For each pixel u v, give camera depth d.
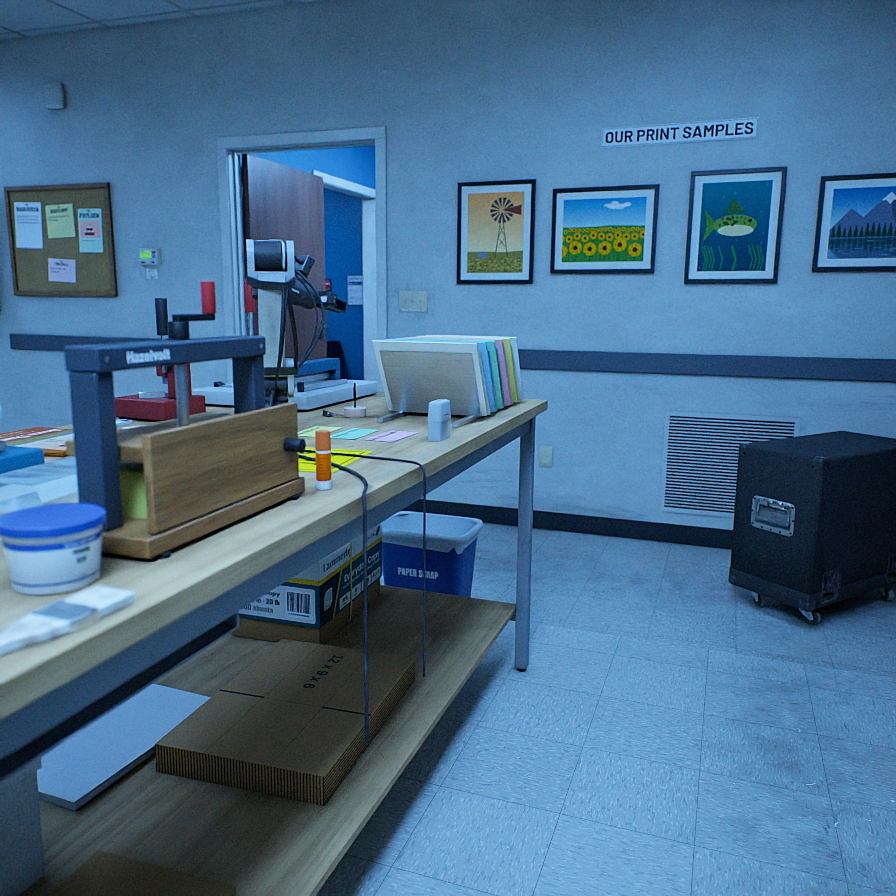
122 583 0.860
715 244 3.709
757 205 3.622
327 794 1.576
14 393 5.371
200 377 4.837
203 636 1.090
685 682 2.548
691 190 3.699
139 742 1.752
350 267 7.860
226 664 2.163
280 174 4.957
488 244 4.077
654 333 3.879
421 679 2.084
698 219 3.716
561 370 4.067
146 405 1.970
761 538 3.060
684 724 2.296
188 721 1.752
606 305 3.935
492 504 4.319
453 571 2.842
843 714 2.366
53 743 0.830
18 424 5.406
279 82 4.338
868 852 1.780
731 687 2.520
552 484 4.184
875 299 3.534
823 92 3.474
